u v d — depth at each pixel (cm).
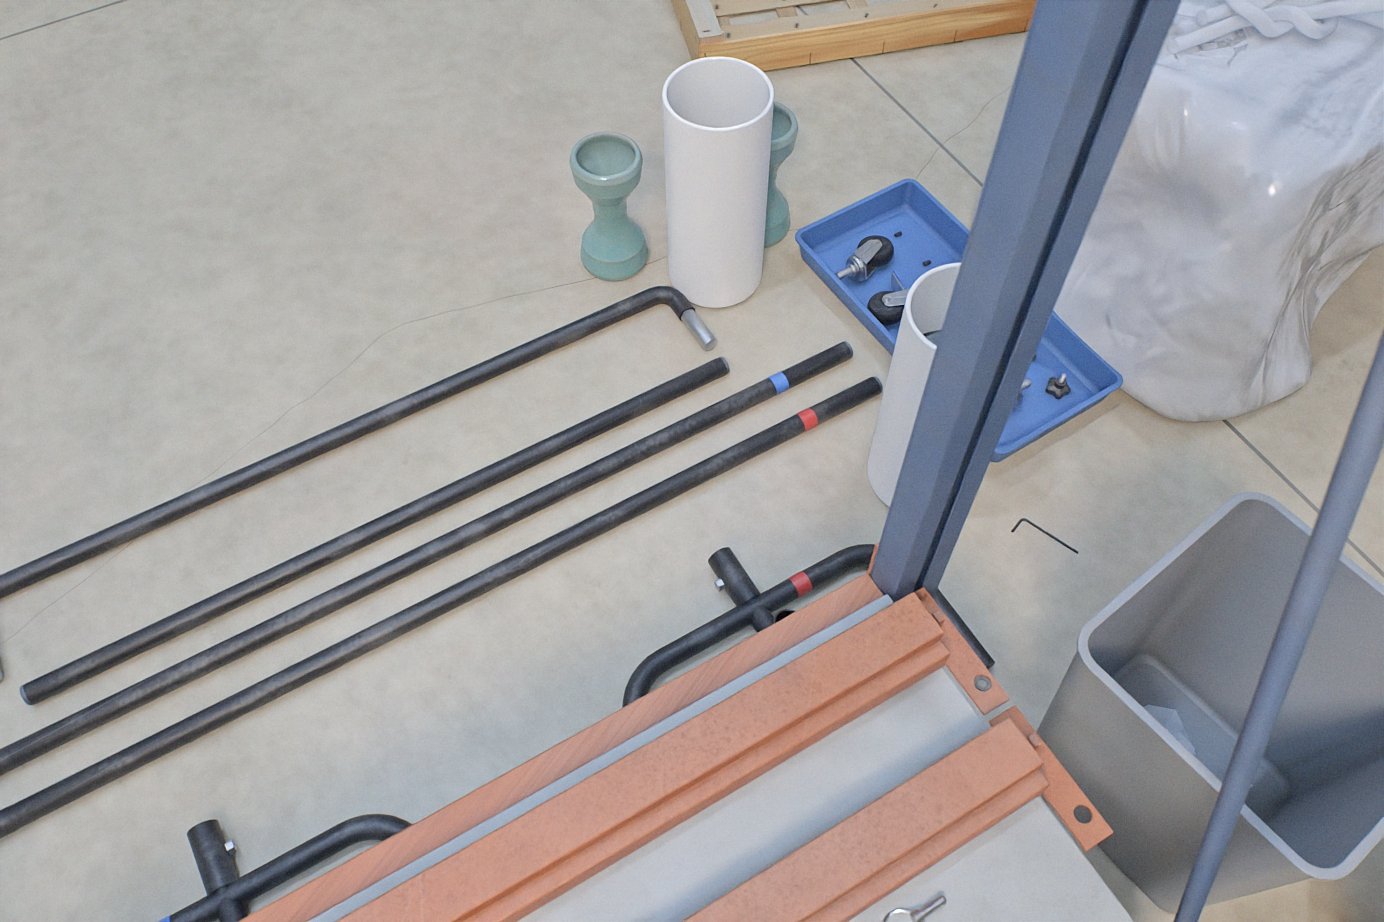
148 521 127.5
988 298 56.2
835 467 133.8
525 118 167.8
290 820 111.2
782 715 75.7
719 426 137.1
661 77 172.9
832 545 128.1
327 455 134.9
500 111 168.7
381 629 119.8
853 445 135.6
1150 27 44.3
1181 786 88.1
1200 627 111.5
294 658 120.6
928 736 78.8
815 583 123.0
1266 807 111.3
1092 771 100.2
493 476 130.7
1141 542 128.2
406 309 147.4
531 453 132.1
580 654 120.8
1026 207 50.4
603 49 176.6
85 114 168.5
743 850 74.6
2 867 108.8
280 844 110.0
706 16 167.8
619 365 142.3
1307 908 106.6
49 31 179.3
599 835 71.5
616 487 132.4
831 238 153.0
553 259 152.2
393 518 127.3
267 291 149.2
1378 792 88.5
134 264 151.9
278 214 157.0
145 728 116.4
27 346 144.2
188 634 122.2
